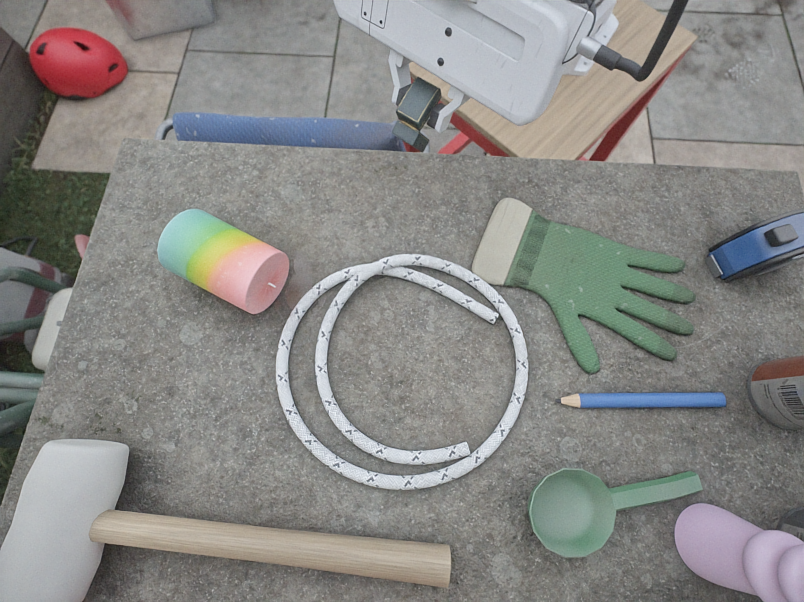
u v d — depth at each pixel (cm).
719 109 141.0
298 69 148.1
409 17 30.7
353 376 39.3
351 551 32.1
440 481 35.4
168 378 39.4
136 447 37.5
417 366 39.5
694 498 35.8
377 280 42.2
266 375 39.4
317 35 152.9
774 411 36.2
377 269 40.3
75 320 41.2
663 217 44.1
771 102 141.7
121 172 46.5
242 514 35.7
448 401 38.5
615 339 40.1
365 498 36.0
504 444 37.3
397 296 41.7
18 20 156.6
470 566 34.3
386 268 40.7
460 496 36.0
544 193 45.2
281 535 32.5
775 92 143.0
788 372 34.7
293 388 39.0
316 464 36.9
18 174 135.7
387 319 40.9
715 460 36.7
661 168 46.0
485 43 28.9
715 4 155.7
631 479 36.3
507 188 45.4
